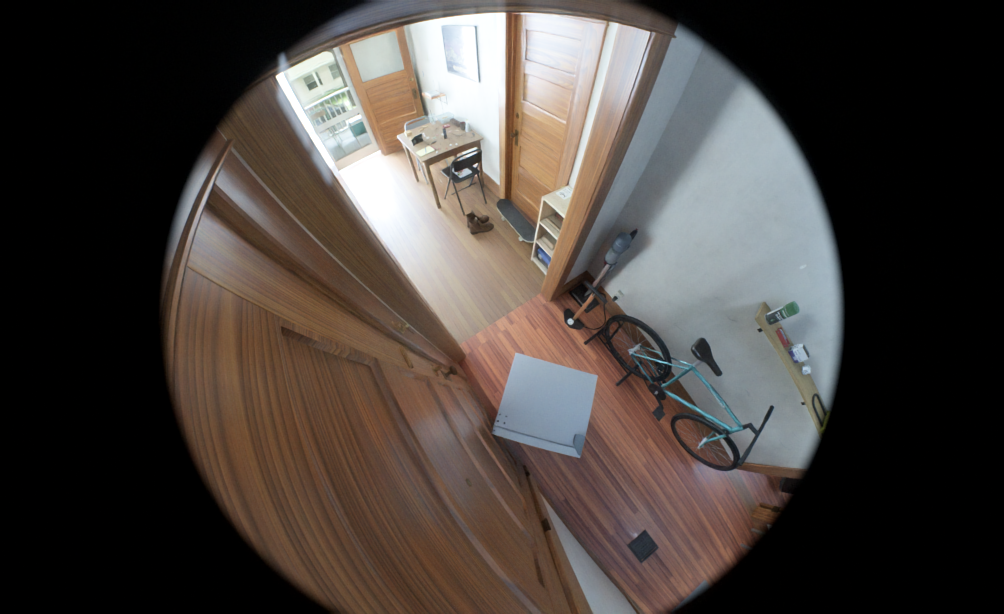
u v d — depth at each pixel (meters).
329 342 0.302
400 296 0.808
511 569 0.306
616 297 1.958
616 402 1.899
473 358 2.070
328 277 0.365
